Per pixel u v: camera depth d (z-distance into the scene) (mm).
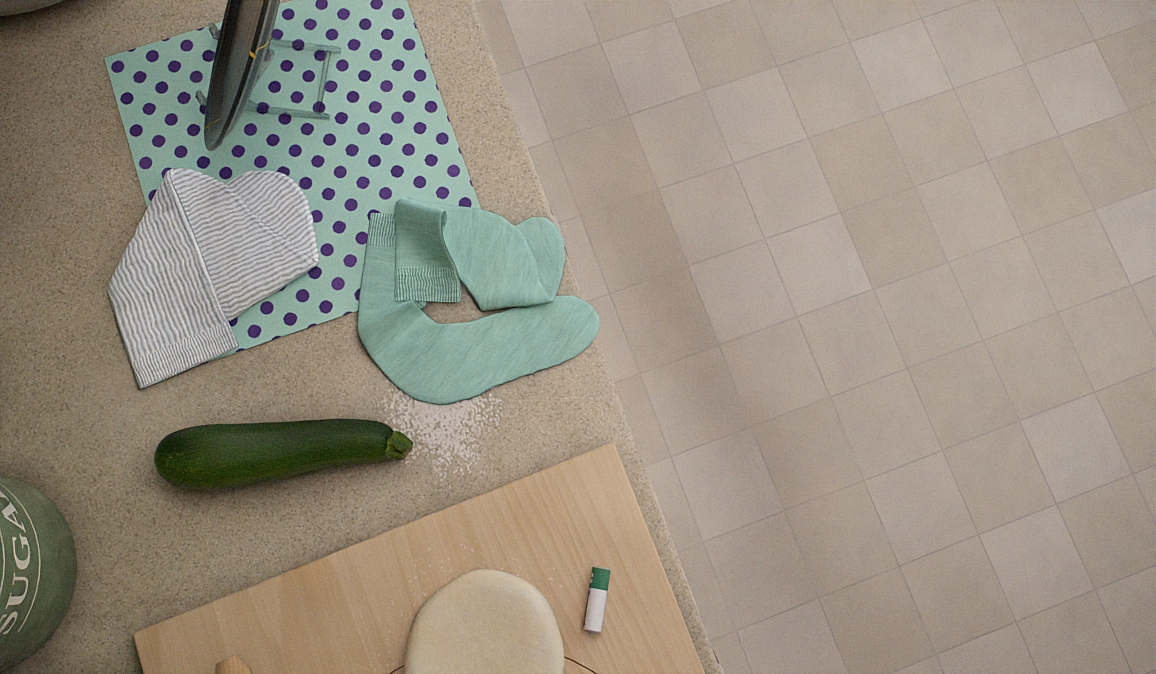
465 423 869
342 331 881
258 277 871
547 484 840
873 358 1835
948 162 1922
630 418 1795
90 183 901
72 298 879
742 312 1844
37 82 919
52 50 926
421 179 912
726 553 1752
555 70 1931
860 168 1912
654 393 1806
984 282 1874
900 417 1814
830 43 1965
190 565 835
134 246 875
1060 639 1742
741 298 1850
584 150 1899
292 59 932
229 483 815
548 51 1939
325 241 896
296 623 810
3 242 887
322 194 906
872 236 1884
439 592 802
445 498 855
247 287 869
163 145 910
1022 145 1935
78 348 870
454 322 887
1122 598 1761
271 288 873
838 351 1835
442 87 933
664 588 826
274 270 872
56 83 920
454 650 793
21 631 759
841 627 1733
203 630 806
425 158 916
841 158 1915
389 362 874
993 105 1950
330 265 892
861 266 1871
